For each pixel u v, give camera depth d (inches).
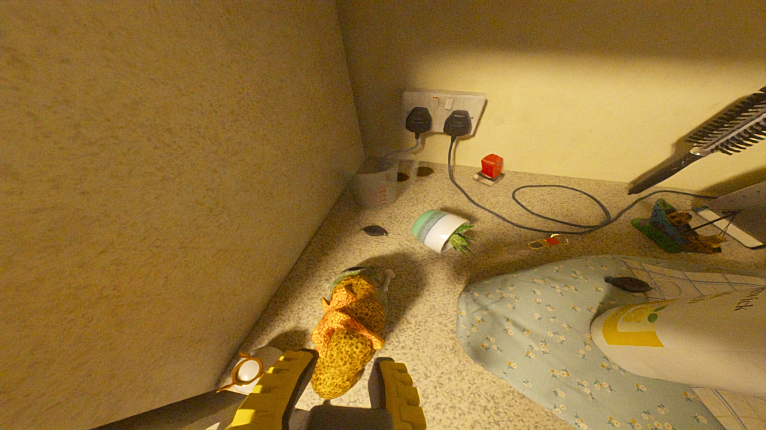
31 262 4.31
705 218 16.33
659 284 10.89
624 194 18.37
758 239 14.14
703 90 12.63
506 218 16.44
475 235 15.32
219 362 9.65
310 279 13.01
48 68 4.00
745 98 12.61
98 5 4.37
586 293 10.59
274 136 9.68
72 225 4.71
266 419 3.15
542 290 10.68
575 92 13.90
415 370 9.99
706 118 13.89
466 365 10.13
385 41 13.27
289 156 10.95
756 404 7.79
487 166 17.70
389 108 17.24
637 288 10.29
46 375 4.85
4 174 3.83
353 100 16.46
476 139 18.36
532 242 14.66
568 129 16.16
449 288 12.66
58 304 4.77
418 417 3.66
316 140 12.94
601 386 8.15
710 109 13.41
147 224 5.98
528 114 15.69
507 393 9.44
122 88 4.94
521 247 14.65
